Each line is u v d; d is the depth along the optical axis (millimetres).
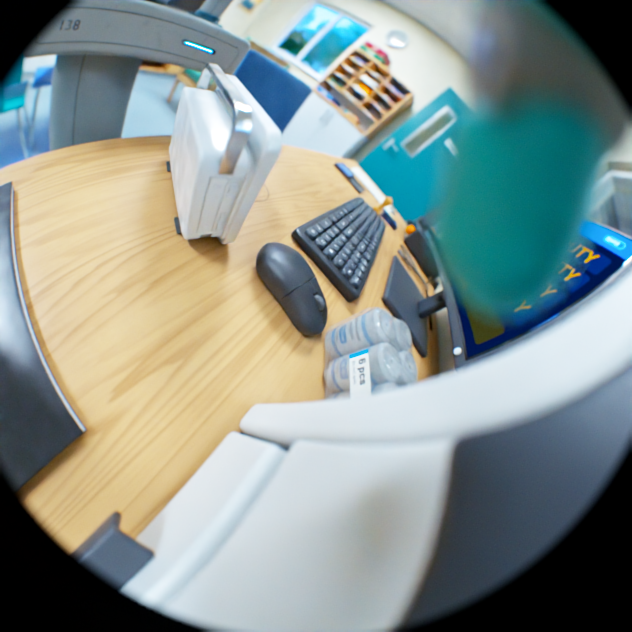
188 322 144
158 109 1222
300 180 411
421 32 1078
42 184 75
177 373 119
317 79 1912
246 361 161
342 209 426
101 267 109
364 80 1542
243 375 152
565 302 117
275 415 105
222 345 154
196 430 106
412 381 174
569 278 124
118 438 69
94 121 159
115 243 124
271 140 114
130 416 82
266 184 316
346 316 282
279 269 191
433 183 1834
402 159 1874
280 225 285
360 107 1741
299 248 287
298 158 481
